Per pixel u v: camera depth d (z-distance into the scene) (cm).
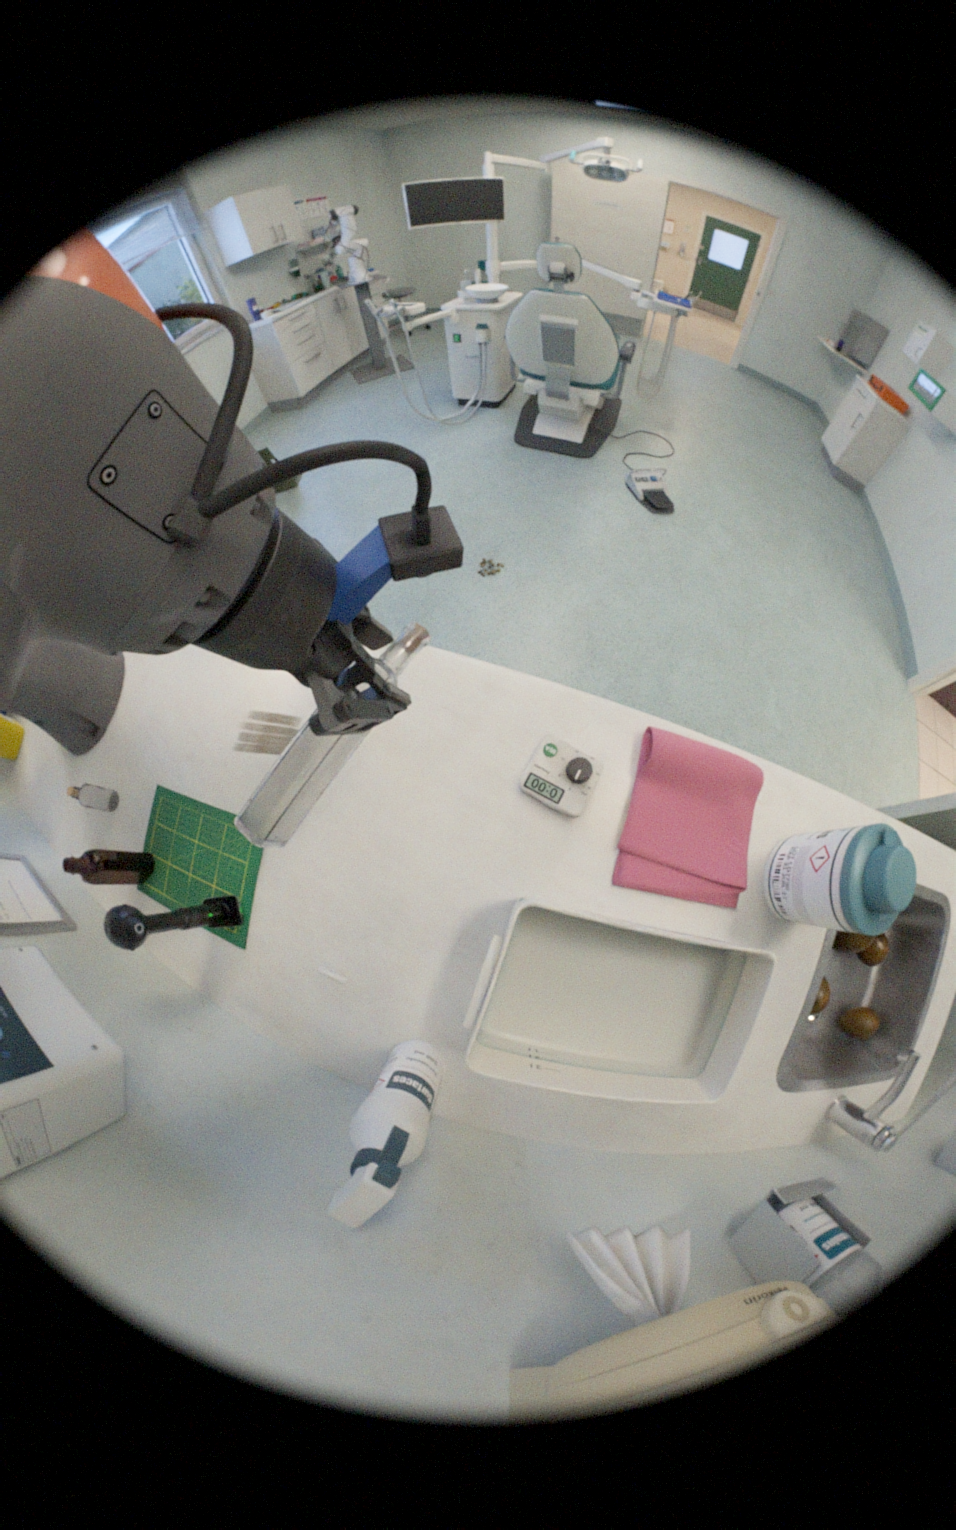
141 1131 14.5
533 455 175.6
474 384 173.1
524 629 148.5
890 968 44.8
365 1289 9.2
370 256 158.0
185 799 47.2
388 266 184.0
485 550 158.9
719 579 152.3
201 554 9.2
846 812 42.5
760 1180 23.3
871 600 149.5
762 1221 13.1
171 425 5.9
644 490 162.3
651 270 151.1
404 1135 20.7
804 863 34.1
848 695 136.6
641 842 42.5
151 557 7.7
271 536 13.2
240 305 114.6
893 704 134.3
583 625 148.0
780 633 144.9
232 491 7.6
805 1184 14.5
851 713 134.5
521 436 178.2
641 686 141.1
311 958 42.1
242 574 11.2
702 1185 24.9
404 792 46.4
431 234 154.2
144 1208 7.5
